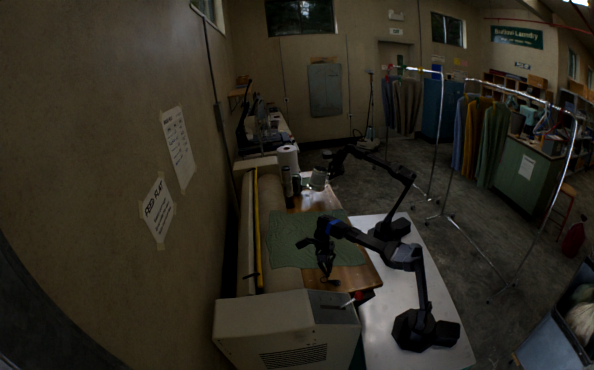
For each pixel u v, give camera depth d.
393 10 3.290
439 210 2.556
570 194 1.377
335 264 0.947
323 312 0.687
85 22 0.268
